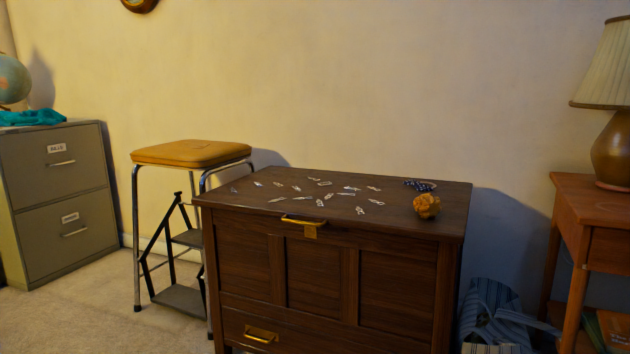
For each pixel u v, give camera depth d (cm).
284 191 114.2
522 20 111.7
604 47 89.9
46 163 168.3
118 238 206.0
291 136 152.3
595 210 82.4
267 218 103.1
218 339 122.7
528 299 130.1
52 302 158.4
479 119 122.8
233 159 138.6
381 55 130.5
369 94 135.4
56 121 174.9
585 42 106.9
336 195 109.4
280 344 112.3
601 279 119.6
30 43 203.2
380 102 134.5
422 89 127.7
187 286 168.7
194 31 159.1
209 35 156.6
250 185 121.2
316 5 135.5
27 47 205.0
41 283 171.0
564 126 113.8
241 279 113.4
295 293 106.3
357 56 133.9
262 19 145.3
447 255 85.1
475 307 108.5
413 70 127.4
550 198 119.9
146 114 181.4
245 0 146.3
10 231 160.1
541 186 120.2
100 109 193.5
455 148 128.0
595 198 90.2
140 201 197.9
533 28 111.1
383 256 92.5
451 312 88.0
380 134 137.3
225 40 154.1
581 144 113.1
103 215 196.3
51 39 195.8
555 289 125.8
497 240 129.6
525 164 120.5
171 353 127.6
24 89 189.0
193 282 172.0
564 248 121.7
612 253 80.4
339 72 138.0
